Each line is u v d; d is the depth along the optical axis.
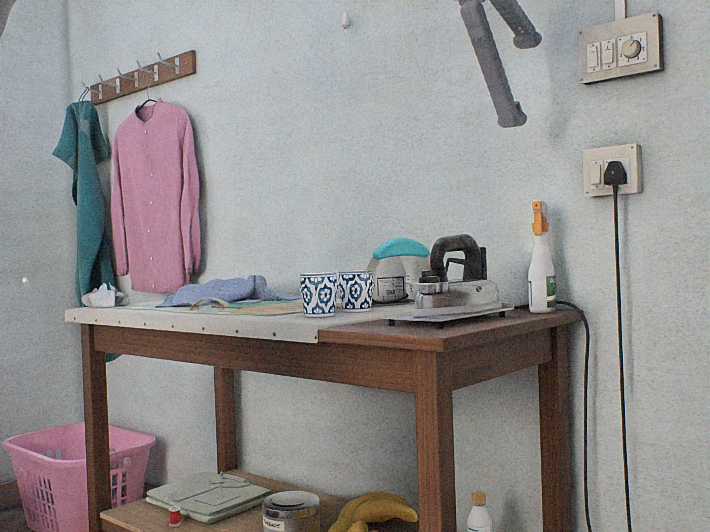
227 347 1.482
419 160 1.738
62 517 2.265
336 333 1.228
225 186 2.240
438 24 1.687
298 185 2.022
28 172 2.745
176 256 2.310
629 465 1.423
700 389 1.329
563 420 1.451
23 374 2.720
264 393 2.152
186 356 1.580
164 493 1.883
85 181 2.578
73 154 2.597
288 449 2.090
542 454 1.464
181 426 2.446
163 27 2.431
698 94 1.313
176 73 2.357
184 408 2.431
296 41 2.006
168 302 1.847
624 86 1.402
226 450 2.168
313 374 1.316
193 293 1.775
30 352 2.741
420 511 1.147
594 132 1.446
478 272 1.371
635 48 1.333
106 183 2.716
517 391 1.583
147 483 2.596
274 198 2.091
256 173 2.140
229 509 1.786
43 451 2.605
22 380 2.717
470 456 1.672
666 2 1.344
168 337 1.624
